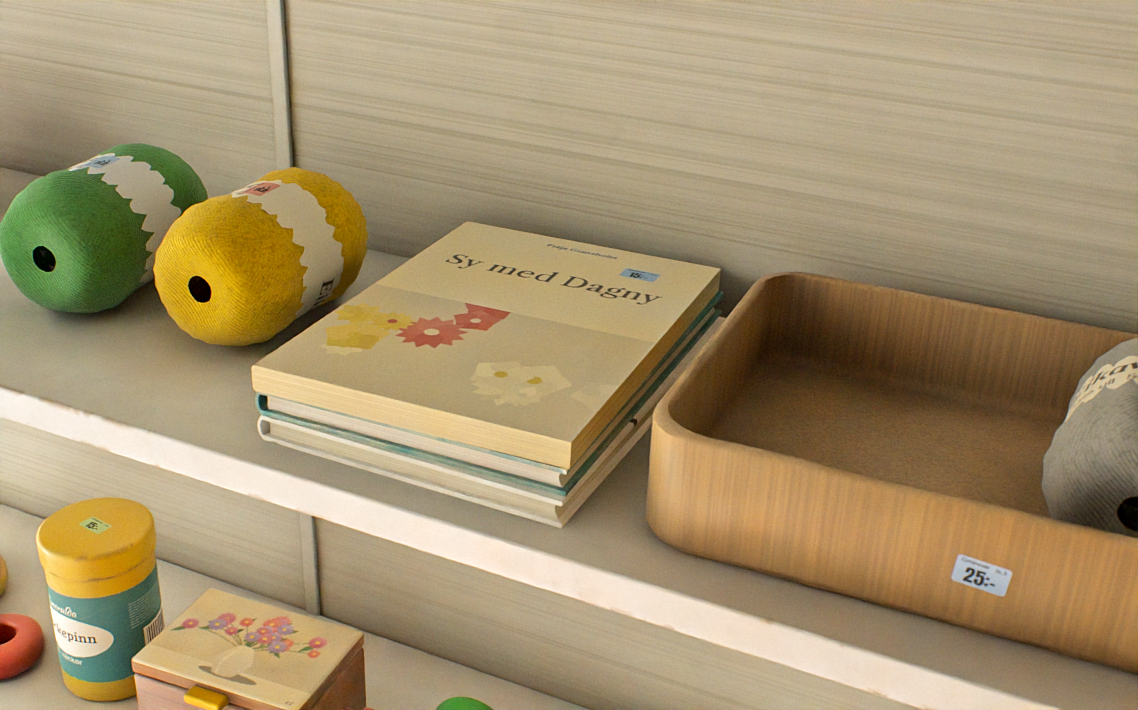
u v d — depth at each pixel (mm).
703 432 641
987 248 711
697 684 918
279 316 722
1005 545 510
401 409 608
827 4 697
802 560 550
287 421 641
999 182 694
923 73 689
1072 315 705
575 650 956
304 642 896
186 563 1108
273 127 888
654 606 558
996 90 677
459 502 607
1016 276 710
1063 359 679
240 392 696
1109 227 679
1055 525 500
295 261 723
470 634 996
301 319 782
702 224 778
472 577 971
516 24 780
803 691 881
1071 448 542
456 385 622
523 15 776
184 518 1086
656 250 799
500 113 808
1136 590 496
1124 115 655
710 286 756
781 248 763
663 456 562
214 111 904
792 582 561
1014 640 527
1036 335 680
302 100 869
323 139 874
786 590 556
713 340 637
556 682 976
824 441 659
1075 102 663
